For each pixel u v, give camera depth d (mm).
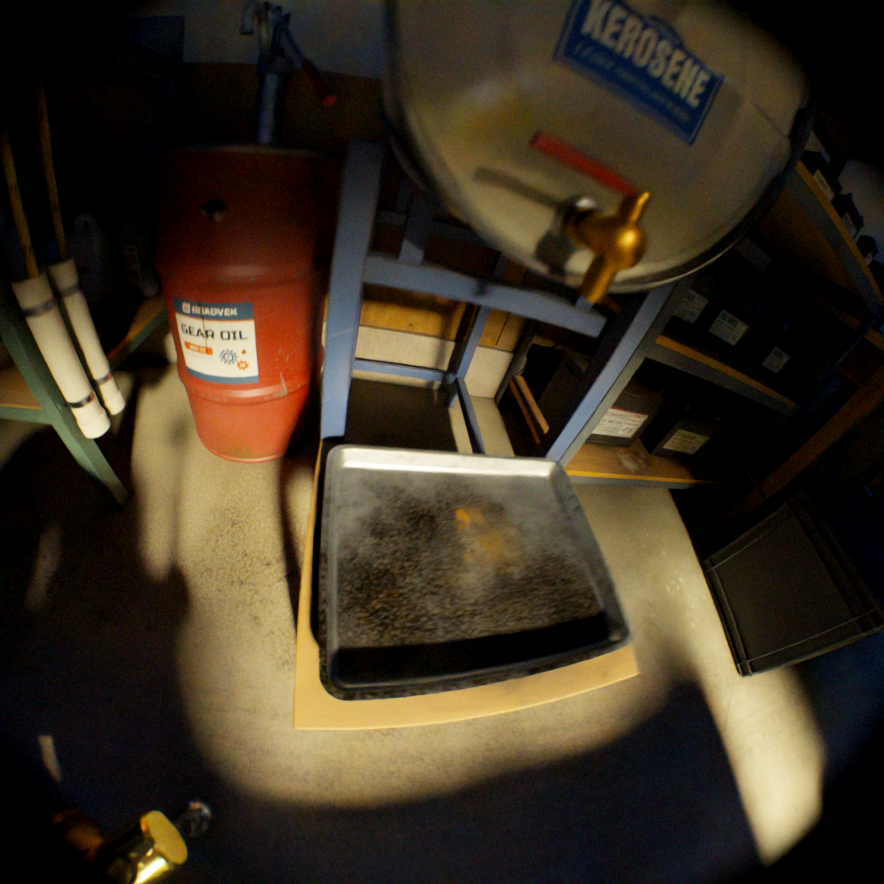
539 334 1052
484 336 1044
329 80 485
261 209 394
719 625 734
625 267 180
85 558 472
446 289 346
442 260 849
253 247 430
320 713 224
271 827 300
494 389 1192
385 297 914
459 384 995
